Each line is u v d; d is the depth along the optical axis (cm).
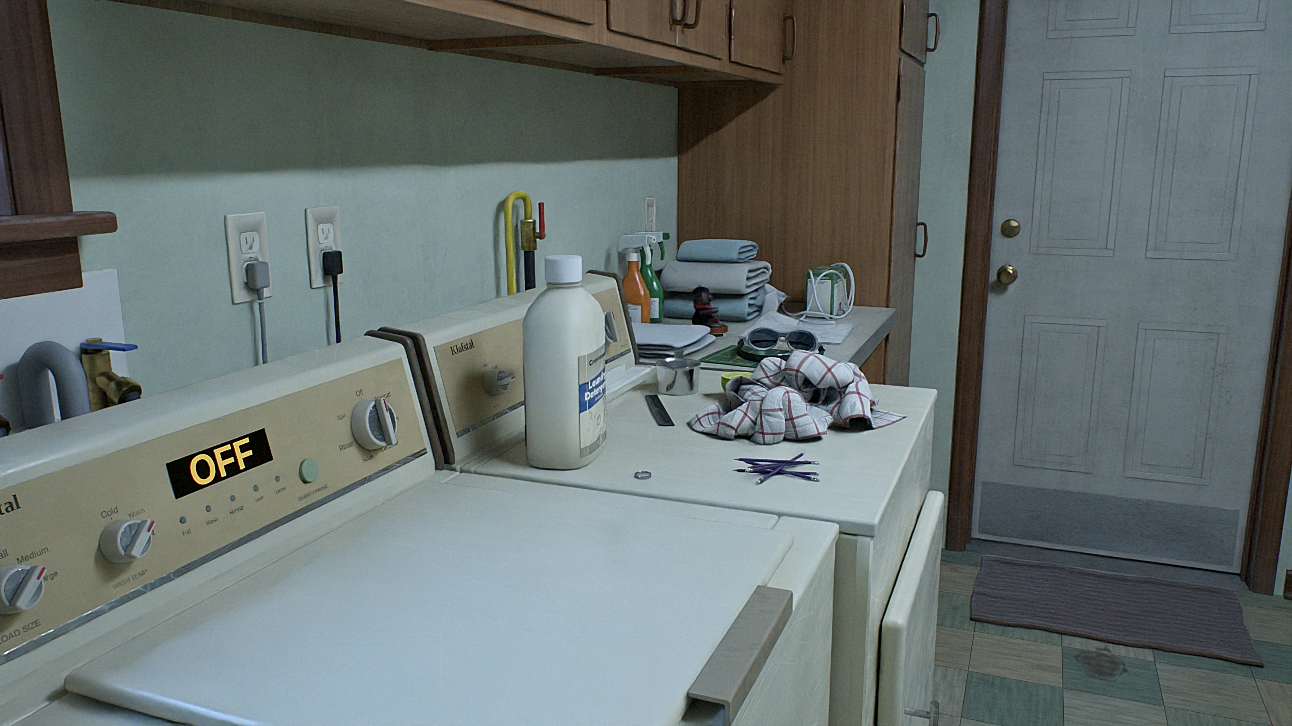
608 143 235.0
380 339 130.3
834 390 153.5
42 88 100.9
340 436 116.0
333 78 143.6
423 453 129.5
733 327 236.7
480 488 119.9
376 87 152.9
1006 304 320.9
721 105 271.5
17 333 100.6
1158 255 301.4
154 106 115.3
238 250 128.4
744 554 100.3
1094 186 304.2
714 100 272.0
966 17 298.7
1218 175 291.5
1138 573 314.1
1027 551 331.4
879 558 121.4
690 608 88.7
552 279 132.0
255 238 130.9
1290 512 293.2
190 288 122.3
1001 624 280.2
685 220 282.0
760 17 233.4
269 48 131.5
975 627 279.4
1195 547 314.4
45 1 100.6
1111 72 296.3
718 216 278.2
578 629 84.9
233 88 126.3
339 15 132.1
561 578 94.9
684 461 136.2
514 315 156.5
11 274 99.4
